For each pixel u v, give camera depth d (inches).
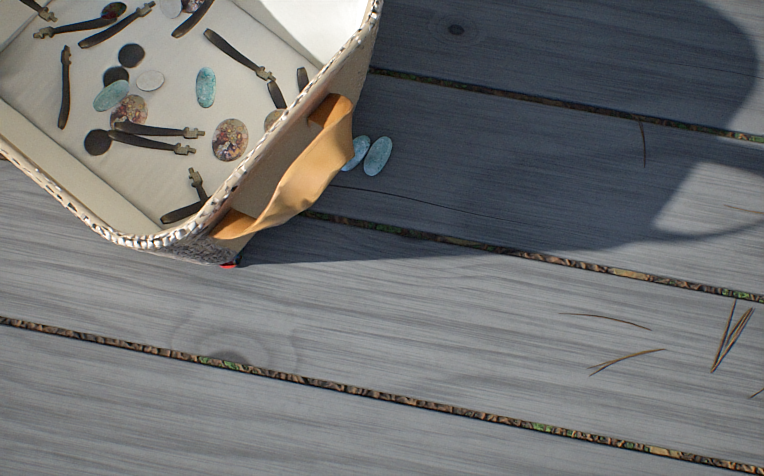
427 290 29.73
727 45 31.46
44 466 28.66
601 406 28.82
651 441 28.56
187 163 30.58
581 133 30.82
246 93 31.11
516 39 31.62
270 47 31.49
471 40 31.64
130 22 31.68
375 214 30.30
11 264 30.13
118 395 29.12
